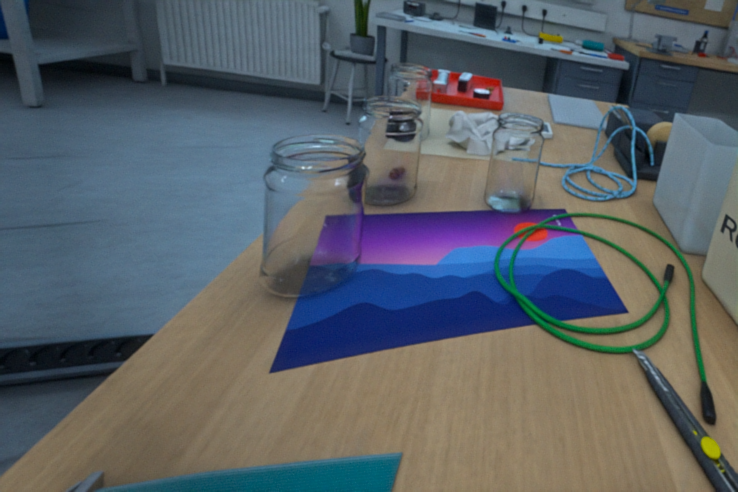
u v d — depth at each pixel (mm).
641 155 784
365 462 290
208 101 3005
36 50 2620
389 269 449
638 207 689
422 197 594
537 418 332
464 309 414
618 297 471
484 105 1043
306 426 306
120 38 3104
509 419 327
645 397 366
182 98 2981
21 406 1180
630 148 829
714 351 430
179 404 313
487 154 774
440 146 773
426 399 331
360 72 3368
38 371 1206
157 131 2505
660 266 544
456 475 291
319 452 294
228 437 297
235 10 3009
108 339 1243
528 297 443
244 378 331
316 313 387
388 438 305
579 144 929
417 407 325
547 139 920
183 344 351
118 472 280
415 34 3340
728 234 493
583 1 3430
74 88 2860
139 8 3065
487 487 288
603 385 367
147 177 2086
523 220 581
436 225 535
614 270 515
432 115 928
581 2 3464
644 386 375
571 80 2887
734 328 467
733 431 358
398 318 393
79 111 2591
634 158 767
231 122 2756
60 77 2980
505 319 411
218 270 1609
